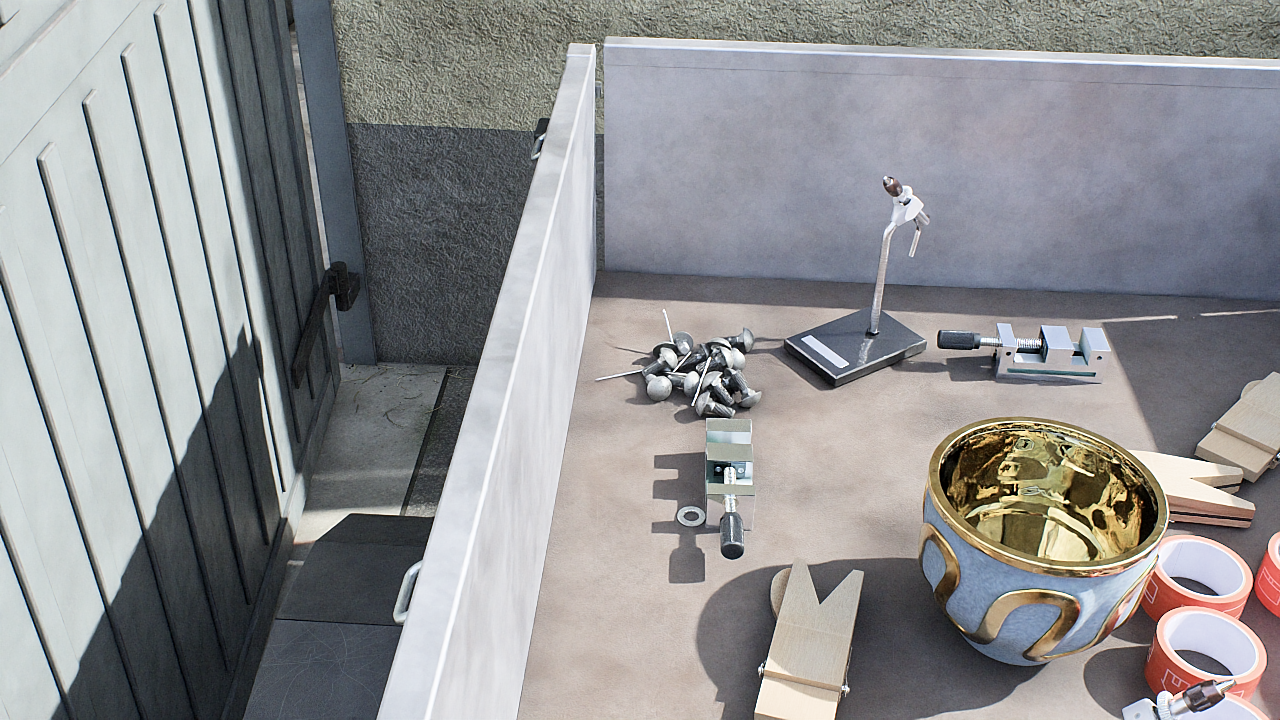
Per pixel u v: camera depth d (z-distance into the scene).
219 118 1.643
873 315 1.619
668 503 1.394
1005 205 1.695
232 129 1.725
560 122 1.414
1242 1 1.961
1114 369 1.610
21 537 1.085
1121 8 1.980
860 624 1.252
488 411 0.983
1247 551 1.342
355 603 1.096
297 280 2.057
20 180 1.100
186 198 1.534
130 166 1.354
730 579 1.300
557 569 1.309
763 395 1.557
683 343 1.592
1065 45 2.020
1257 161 1.636
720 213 1.731
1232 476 1.396
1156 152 1.638
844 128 1.648
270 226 1.919
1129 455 1.192
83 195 1.232
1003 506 1.285
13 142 1.067
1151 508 1.157
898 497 1.406
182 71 1.521
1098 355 1.562
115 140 1.313
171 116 1.482
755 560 1.323
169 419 1.452
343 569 1.141
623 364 1.607
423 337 2.429
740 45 1.606
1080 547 1.257
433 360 2.459
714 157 1.684
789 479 1.429
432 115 2.160
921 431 1.502
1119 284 1.753
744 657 1.215
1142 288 1.754
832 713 1.127
